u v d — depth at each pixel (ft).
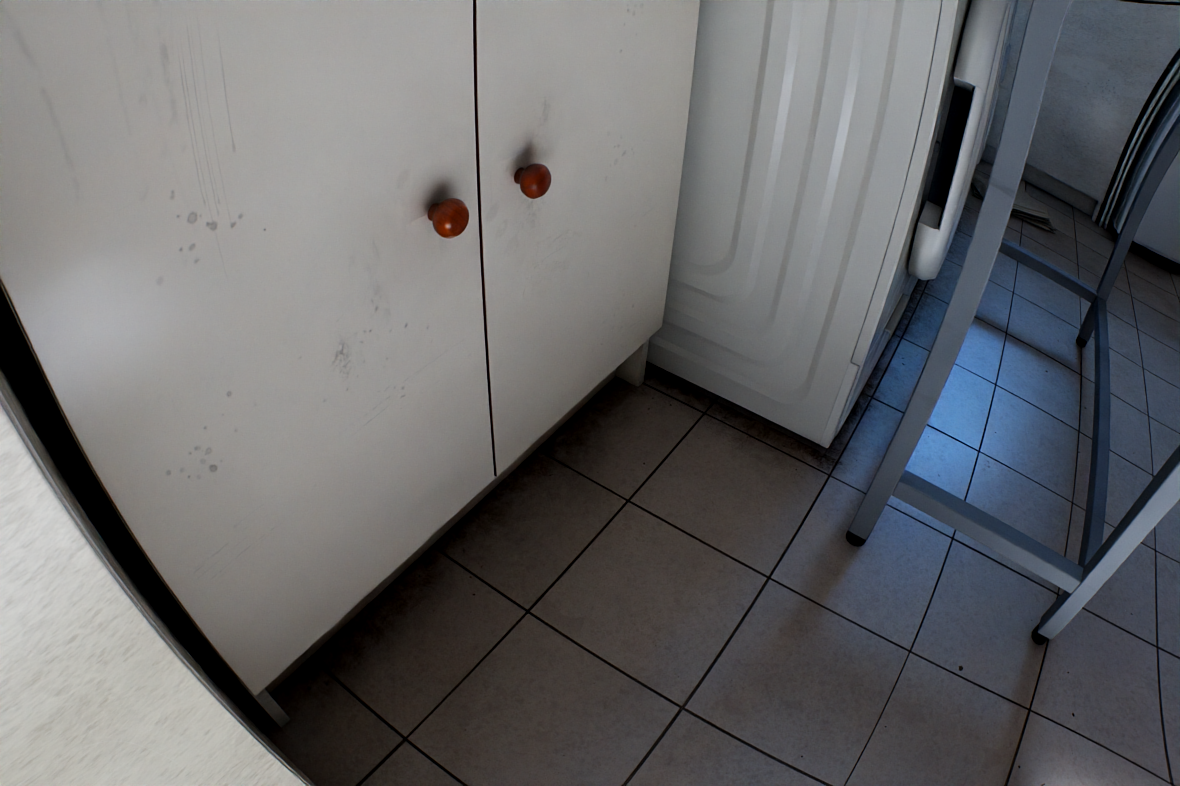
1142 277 5.003
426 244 1.652
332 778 1.934
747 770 2.034
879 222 2.329
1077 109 5.288
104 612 0.558
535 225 2.000
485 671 2.296
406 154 1.458
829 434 3.005
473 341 2.000
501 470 2.481
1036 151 5.893
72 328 0.936
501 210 1.837
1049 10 1.241
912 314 4.043
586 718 2.181
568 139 1.938
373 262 1.529
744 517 2.846
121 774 0.632
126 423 1.116
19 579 0.454
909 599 2.535
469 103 1.542
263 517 1.556
